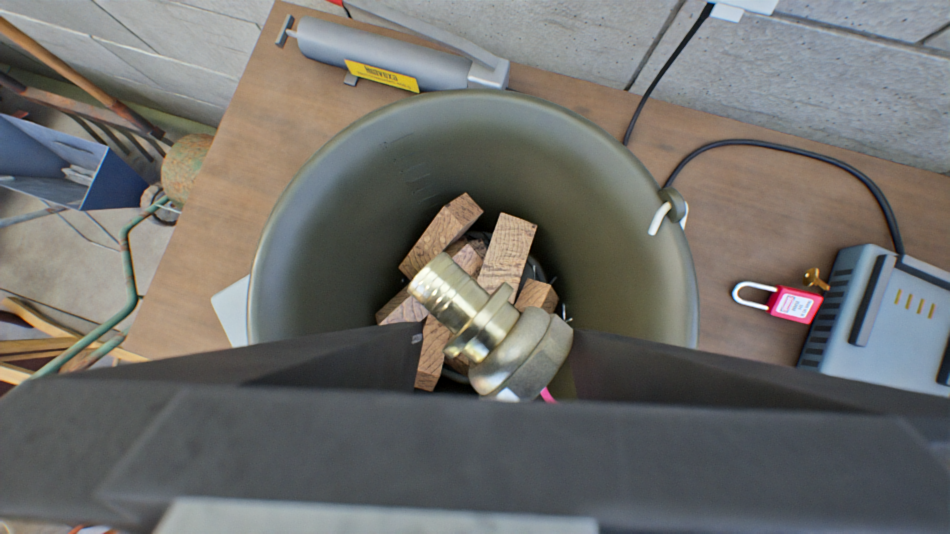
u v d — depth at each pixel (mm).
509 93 250
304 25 472
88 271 1424
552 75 508
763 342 445
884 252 411
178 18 760
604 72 528
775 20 382
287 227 250
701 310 454
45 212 1082
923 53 369
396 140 266
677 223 233
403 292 377
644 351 68
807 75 432
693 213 472
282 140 511
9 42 1272
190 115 1438
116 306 1399
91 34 980
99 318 1395
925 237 455
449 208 338
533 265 468
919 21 340
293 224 252
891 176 468
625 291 278
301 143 509
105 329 849
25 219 1042
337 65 499
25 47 862
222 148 513
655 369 63
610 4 423
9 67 1573
